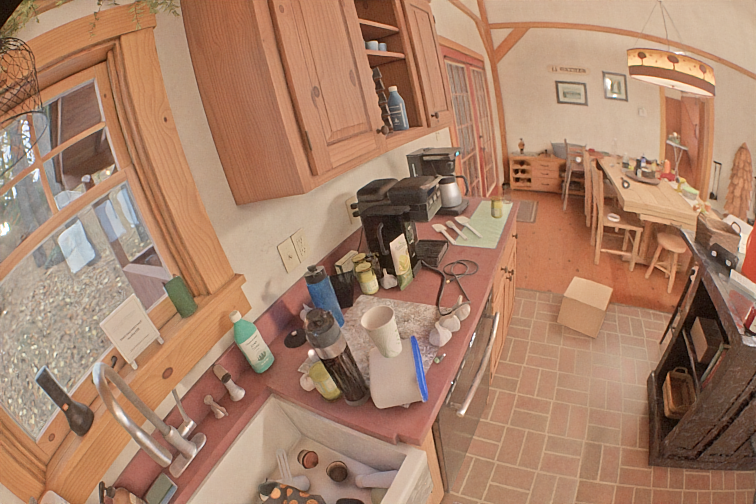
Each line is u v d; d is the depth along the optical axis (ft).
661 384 4.215
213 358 2.723
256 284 3.111
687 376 3.772
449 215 5.075
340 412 2.430
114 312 1.716
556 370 5.713
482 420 5.278
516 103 12.005
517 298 7.721
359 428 2.319
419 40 3.133
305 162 2.135
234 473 2.429
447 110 4.299
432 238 4.544
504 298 5.167
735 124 5.501
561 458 4.274
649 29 5.552
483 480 4.372
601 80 8.975
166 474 2.056
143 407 1.806
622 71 8.033
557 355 6.000
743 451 2.166
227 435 2.399
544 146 12.819
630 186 6.749
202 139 2.131
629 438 4.068
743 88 3.814
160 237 2.179
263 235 3.075
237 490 2.452
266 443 2.805
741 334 1.744
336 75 2.066
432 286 3.565
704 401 2.400
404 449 2.200
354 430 2.414
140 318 1.937
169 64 1.503
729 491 2.242
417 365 2.275
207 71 1.712
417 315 3.199
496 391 5.702
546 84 10.583
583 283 6.623
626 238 8.182
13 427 0.822
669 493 2.959
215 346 2.734
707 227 2.799
